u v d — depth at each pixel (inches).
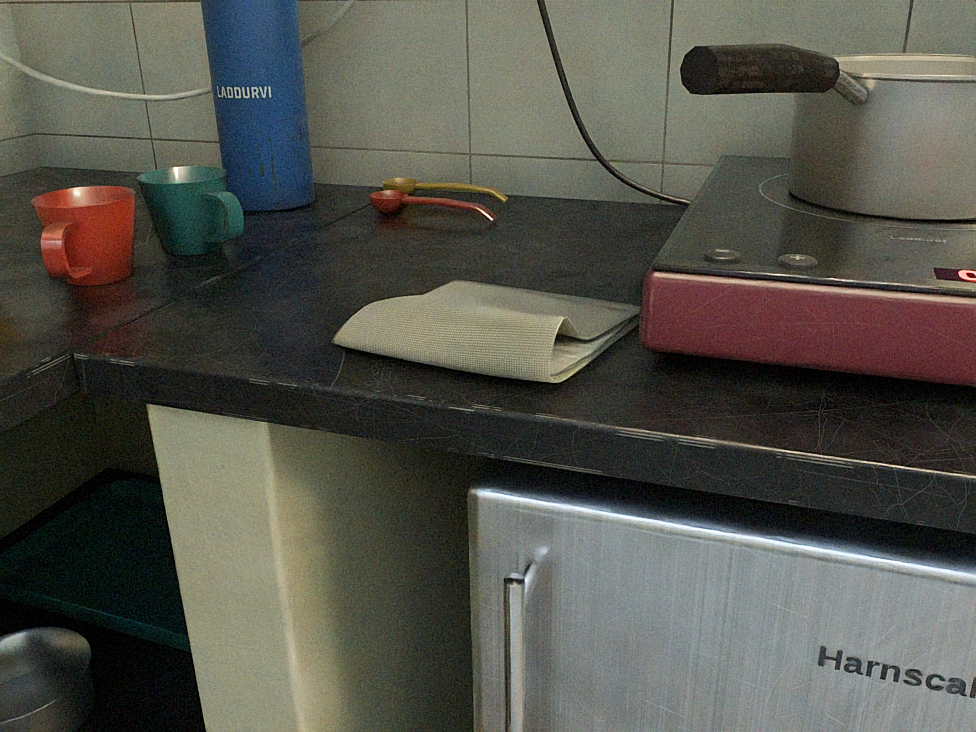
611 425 17.69
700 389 19.14
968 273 18.27
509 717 20.46
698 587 19.52
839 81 20.78
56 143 43.56
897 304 17.78
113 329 23.11
